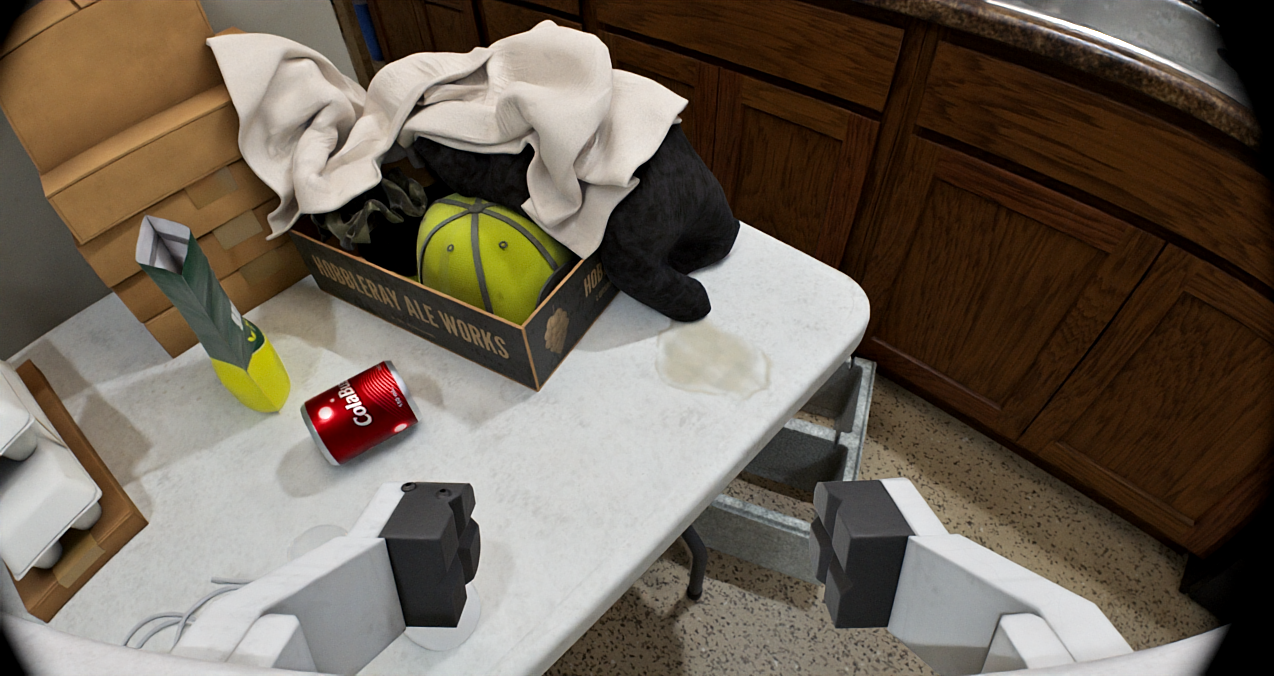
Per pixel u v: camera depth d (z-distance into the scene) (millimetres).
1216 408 829
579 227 581
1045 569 1119
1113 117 733
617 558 469
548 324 553
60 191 470
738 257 703
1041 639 59
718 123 1262
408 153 695
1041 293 970
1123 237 810
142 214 541
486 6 1580
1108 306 884
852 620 86
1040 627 61
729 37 1114
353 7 2124
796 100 1095
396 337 646
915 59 911
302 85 580
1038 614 63
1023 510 1209
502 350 561
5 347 715
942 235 1050
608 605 472
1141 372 905
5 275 678
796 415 1412
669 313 626
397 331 652
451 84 637
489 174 591
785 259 696
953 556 75
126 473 542
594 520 492
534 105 518
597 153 553
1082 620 61
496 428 559
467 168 588
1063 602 64
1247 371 759
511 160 577
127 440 569
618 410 565
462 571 93
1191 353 823
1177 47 913
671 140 572
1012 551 1152
